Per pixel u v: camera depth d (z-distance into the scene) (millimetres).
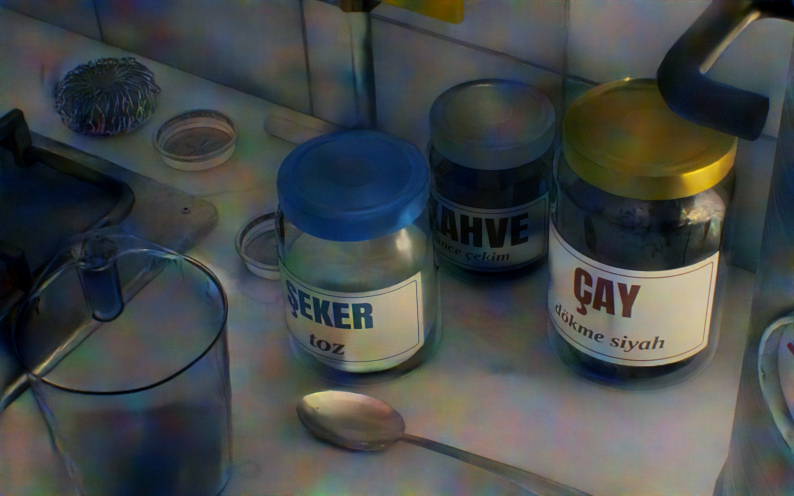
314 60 981
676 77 431
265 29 990
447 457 767
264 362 826
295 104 1018
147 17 1052
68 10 1099
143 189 936
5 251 825
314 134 975
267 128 992
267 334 845
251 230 906
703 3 785
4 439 785
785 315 388
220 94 1041
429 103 944
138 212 918
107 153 988
